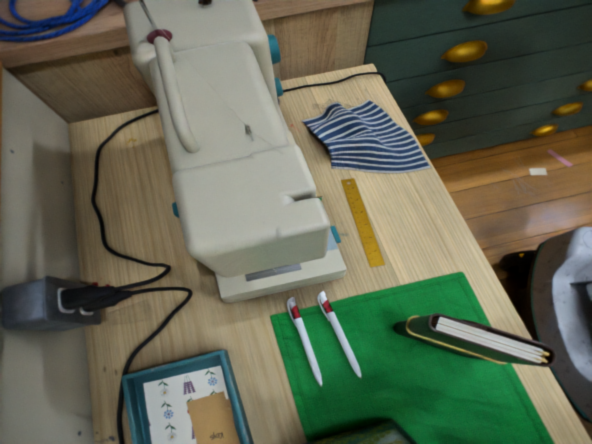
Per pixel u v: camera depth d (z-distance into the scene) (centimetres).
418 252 54.8
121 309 53.0
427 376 47.7
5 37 54.0
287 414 46.6
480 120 114.4
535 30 79.9
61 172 59.9
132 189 61.3
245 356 49.7
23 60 56.4
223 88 34.8
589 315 90.9
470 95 99.3
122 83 67.5
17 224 45.6
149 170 62.7
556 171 141.2
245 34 38.0
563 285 92.1
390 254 54.9
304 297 52.7
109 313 52.9
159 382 48.2
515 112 114.5
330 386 47.7
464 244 55.0
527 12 74.1
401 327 45.4
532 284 101.0
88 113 72.8
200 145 32.2
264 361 49.4
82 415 45.6
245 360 49.5
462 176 142.0
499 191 138.7
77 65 61.5
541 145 146.4
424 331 36.9
